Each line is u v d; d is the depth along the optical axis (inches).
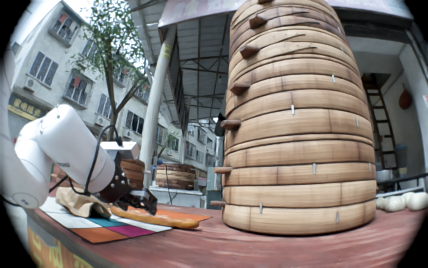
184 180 96.30
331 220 13.52
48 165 8.16
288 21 20.22
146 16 116.33
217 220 25.01
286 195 15.52
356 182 14.45
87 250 7.26
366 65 95.04
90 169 9.44
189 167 99.93
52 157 7.81
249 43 23.10
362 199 14.12
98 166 10.04
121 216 17.58
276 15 21.18
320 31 19.41
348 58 19.17
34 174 6.57
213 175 409.66
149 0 104.53
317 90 17.13
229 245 12.74
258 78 20.60
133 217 17.42
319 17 20.21
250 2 25.01
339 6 53.57
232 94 24.53
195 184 113.83
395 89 101.25
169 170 96.19
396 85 98.96
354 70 19.16
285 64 19.00
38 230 18.06
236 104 22.90
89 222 12.43
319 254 9.15
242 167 19.75
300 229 14.08
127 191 12.64
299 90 17.66
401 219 11.82
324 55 18.42
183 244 12.19
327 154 15.27
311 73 17.81
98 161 10.05
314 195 14.55
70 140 8.06
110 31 191.48
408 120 86.91
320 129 16.04
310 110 16.78
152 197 13.86
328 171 14.84
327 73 17.54
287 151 16.60
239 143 21.01
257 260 9.40
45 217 9.45
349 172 14.64
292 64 18.65
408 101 80.42
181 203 89.20
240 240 14.31
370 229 12.10
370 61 90.42
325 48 18.49
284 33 19.95
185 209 35.99
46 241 16.93
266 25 21.71
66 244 8.41
